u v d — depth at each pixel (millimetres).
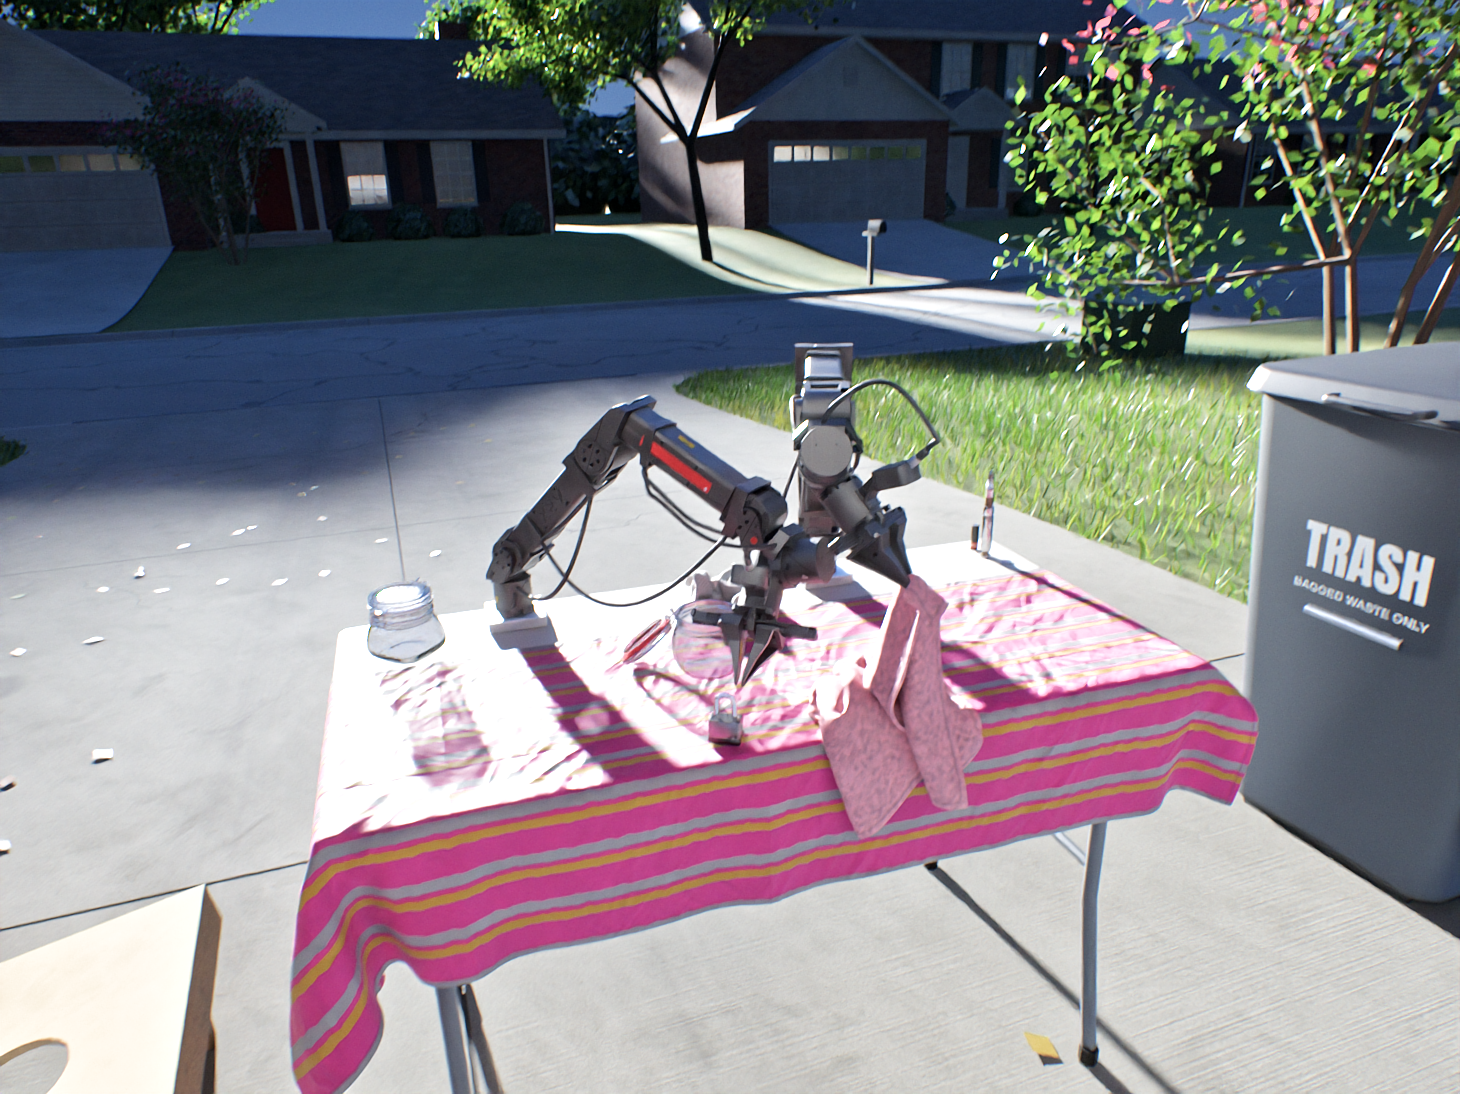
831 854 1289
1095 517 4281
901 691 1249
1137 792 1417
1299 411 1967
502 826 1120
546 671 1435
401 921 1114
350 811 1118
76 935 1625
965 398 8040
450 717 1314
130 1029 1408
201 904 1636
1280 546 2074
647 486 1388
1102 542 4086
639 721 1293
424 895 1107
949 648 1475
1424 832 1911
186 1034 1397
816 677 1397
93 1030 1420
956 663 1428
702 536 1416
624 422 1354
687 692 1364
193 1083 1364
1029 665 1416
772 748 1222
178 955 1532
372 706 1348
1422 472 1767
